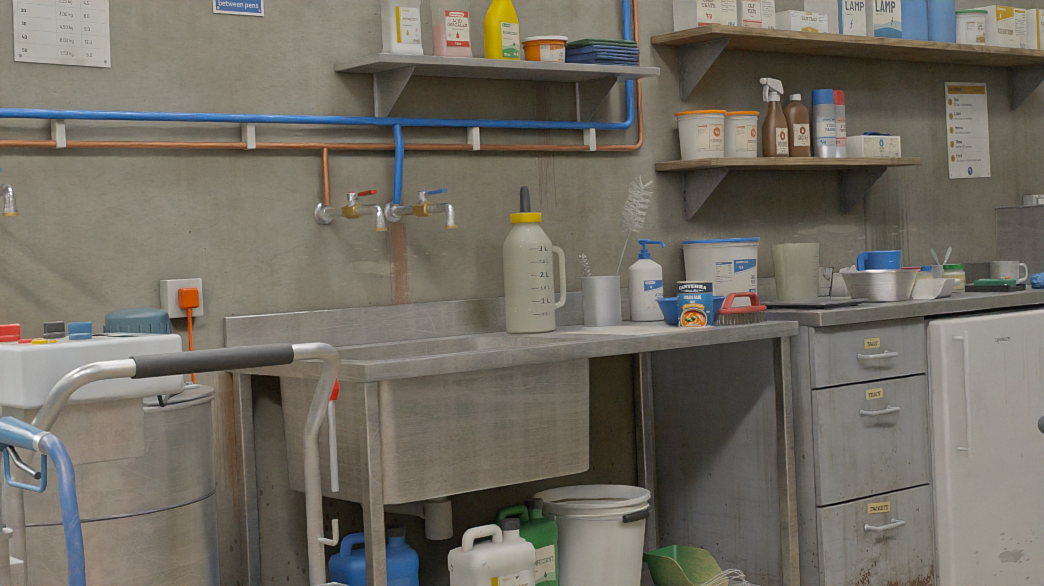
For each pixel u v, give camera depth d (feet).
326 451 10.613
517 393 10.848
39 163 10.433
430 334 12.435
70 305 10.562
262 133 11.523
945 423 13.417
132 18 10.870
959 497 13.505
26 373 7.071
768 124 14.473
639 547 12.266
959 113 17.102
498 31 12.418
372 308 12.080
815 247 15.546
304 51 11.761
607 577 12.089
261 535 11.489
